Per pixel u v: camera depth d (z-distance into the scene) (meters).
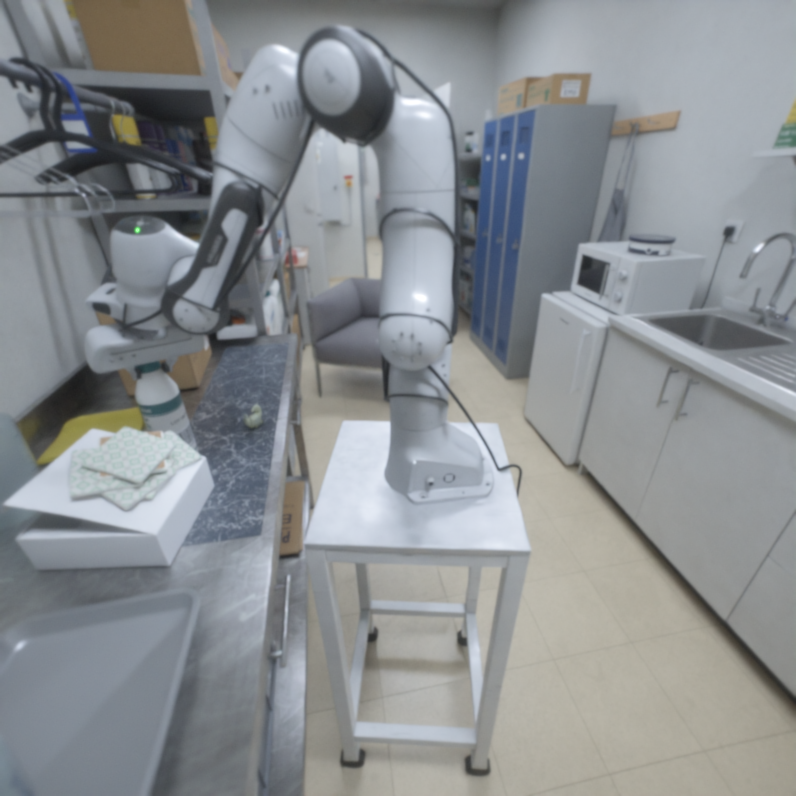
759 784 1.128
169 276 0.663
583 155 2.527
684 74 1.994
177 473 0.766
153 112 1.767
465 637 1.410
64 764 0.464
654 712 1.261
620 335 1.771
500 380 3.221
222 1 3.408
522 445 2.474
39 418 1.015
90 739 0.482
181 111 1.735
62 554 0.669
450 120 0.557
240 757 0.465
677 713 1.260
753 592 1.292
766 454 1.206
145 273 0.648
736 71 1.761
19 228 1.067
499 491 0.798
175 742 0.479
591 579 1.664
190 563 0.694
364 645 1.246
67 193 0.885
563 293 2.302
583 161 2.544
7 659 0.560
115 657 0.559
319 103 0.473
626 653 1.410
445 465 0.763
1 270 0.994
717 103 1.848
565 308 2.095
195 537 0.742
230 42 3.530
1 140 1.049
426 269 0.587
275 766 0.987
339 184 5.285
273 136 0.550
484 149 3.170
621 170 2.451
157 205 1.396
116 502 0.656
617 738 1.206
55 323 1.158
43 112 0.819
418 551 0.689
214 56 1.240
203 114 1.829
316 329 2.763
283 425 1.066
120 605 0.599
